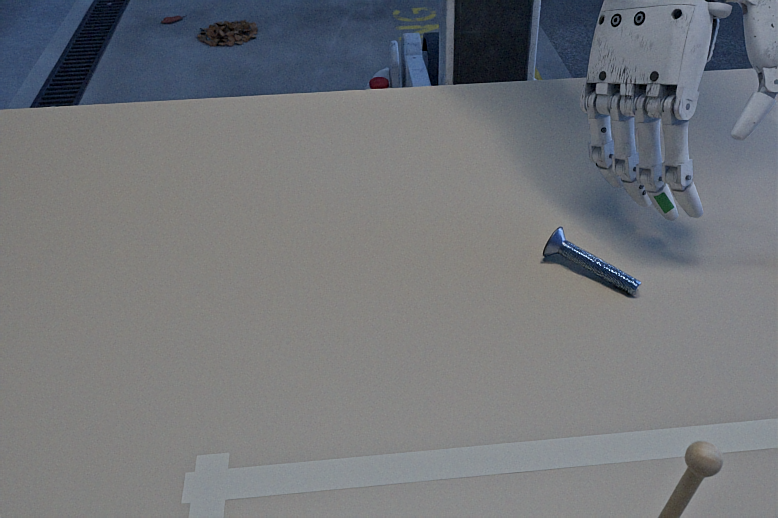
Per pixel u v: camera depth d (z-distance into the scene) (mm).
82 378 387
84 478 340
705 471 224
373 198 509
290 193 515
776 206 496
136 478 340
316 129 583
